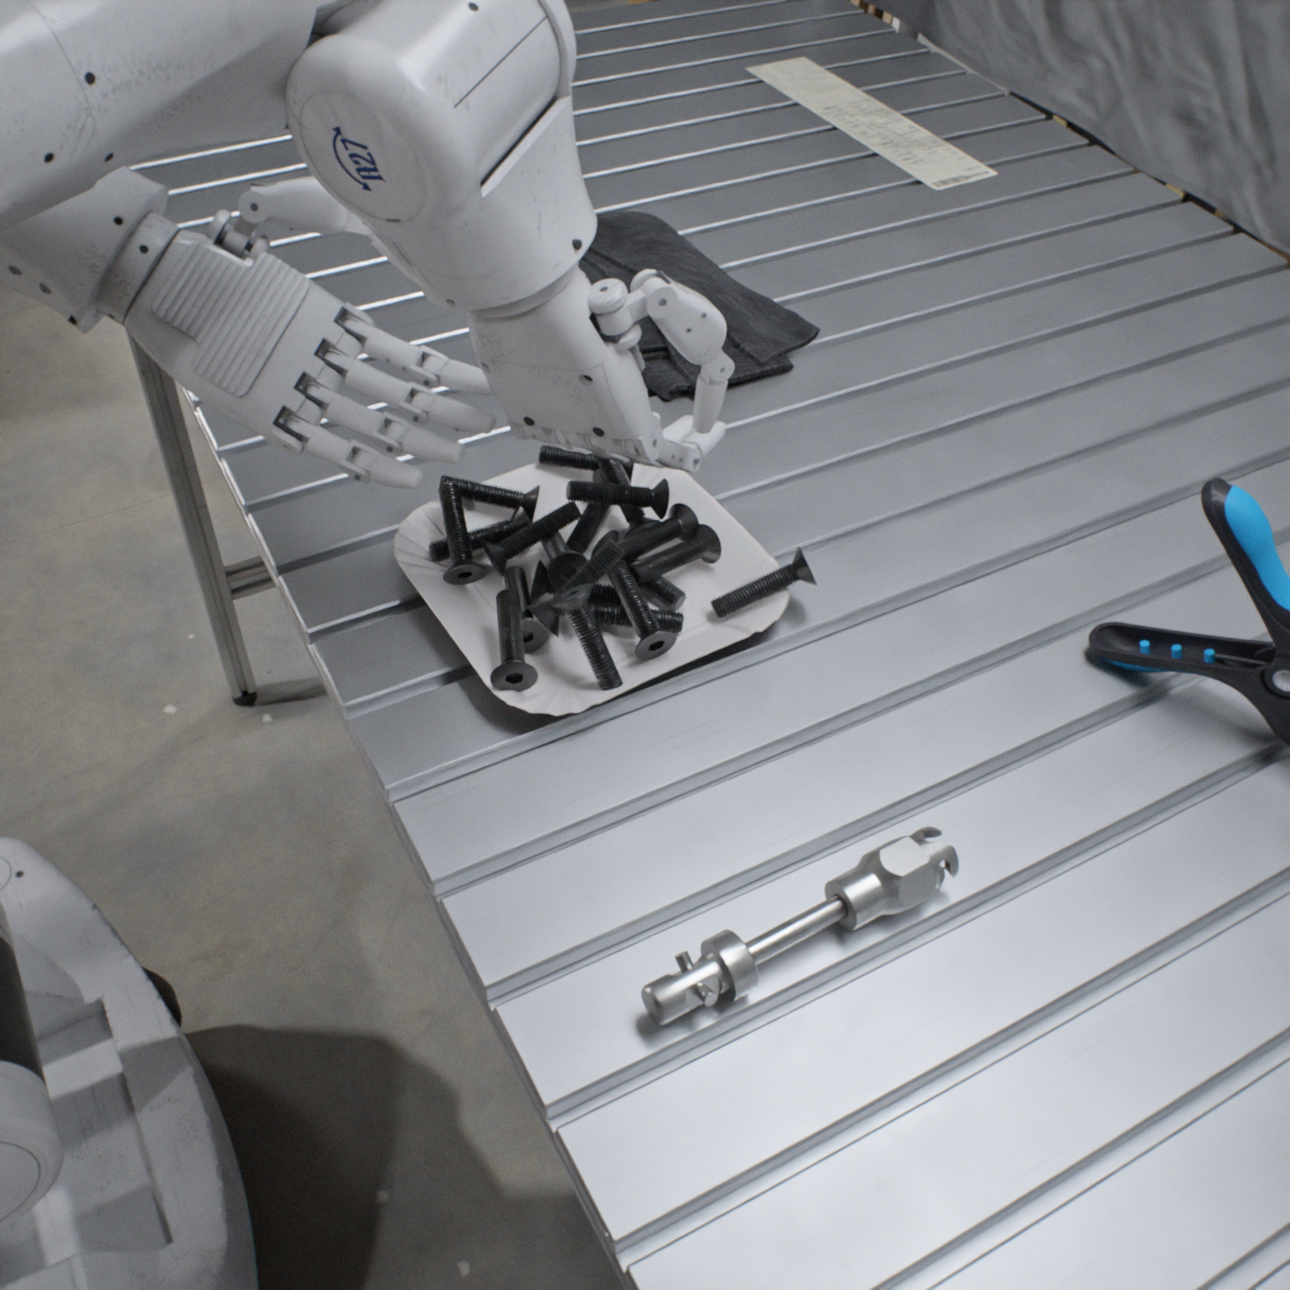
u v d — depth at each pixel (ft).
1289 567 2.376
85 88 1.266
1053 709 2.102
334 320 2.021
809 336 2.817
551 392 1.867
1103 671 2.167
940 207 3.336
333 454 1.990
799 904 1.821
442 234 1.537
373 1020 4.460
